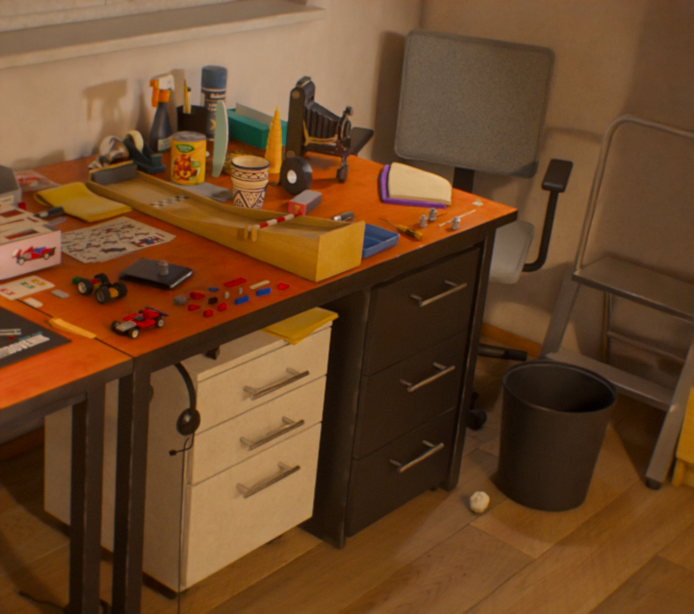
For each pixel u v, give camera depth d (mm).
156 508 2704
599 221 3837
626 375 3505
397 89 4069
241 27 3360
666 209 3694
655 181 3693
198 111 3267
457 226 2887
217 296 2438
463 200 3069
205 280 2501
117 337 2242
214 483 2671
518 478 3256
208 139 3310
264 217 2760
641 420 3758
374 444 2957
